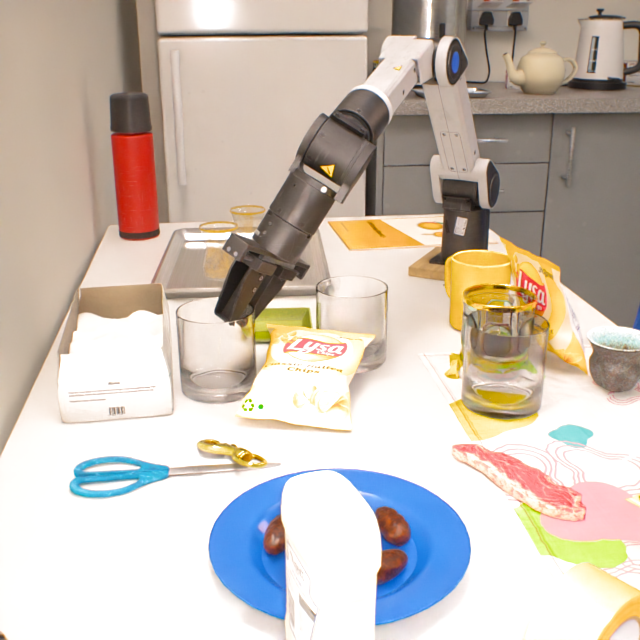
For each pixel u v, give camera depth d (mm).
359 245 1462
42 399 886
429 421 836
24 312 940
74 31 1373
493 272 1027
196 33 2074
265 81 2131
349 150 852
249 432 815
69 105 1297
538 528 658
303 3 2075
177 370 958
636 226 2454
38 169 1049
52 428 823
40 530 658
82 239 1368
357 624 437
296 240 876
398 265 1359
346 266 1354
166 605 574
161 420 839
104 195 1662
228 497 705
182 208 2220
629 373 870
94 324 1014
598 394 890
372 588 431
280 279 922
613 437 798
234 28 2074
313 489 452
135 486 713
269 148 2193
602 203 2413
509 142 2312
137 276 1306
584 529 656
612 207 2422
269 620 560
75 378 818
